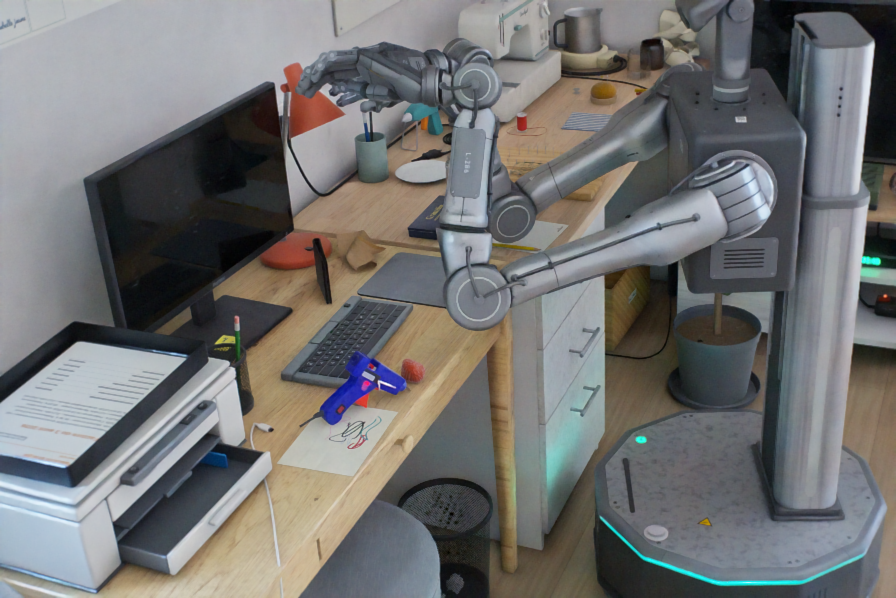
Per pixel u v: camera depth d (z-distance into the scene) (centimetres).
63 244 199.5
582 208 259.1
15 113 185.5
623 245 188.4
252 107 215.1
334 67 191.9
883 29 312.8
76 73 196.8
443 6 325.0
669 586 233.0
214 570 160.9
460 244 187.7
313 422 191.2
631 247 188.4
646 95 237.3
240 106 211.9
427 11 316.2
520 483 267.4
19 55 184.6
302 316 223.1
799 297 217.4
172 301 203.5
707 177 188.9
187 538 160.6
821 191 208.1
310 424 190.7
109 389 173.1
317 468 180.0
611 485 251.4
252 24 241.9
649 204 192.5
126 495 160.4
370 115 278.7
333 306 225.9
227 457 181.2
